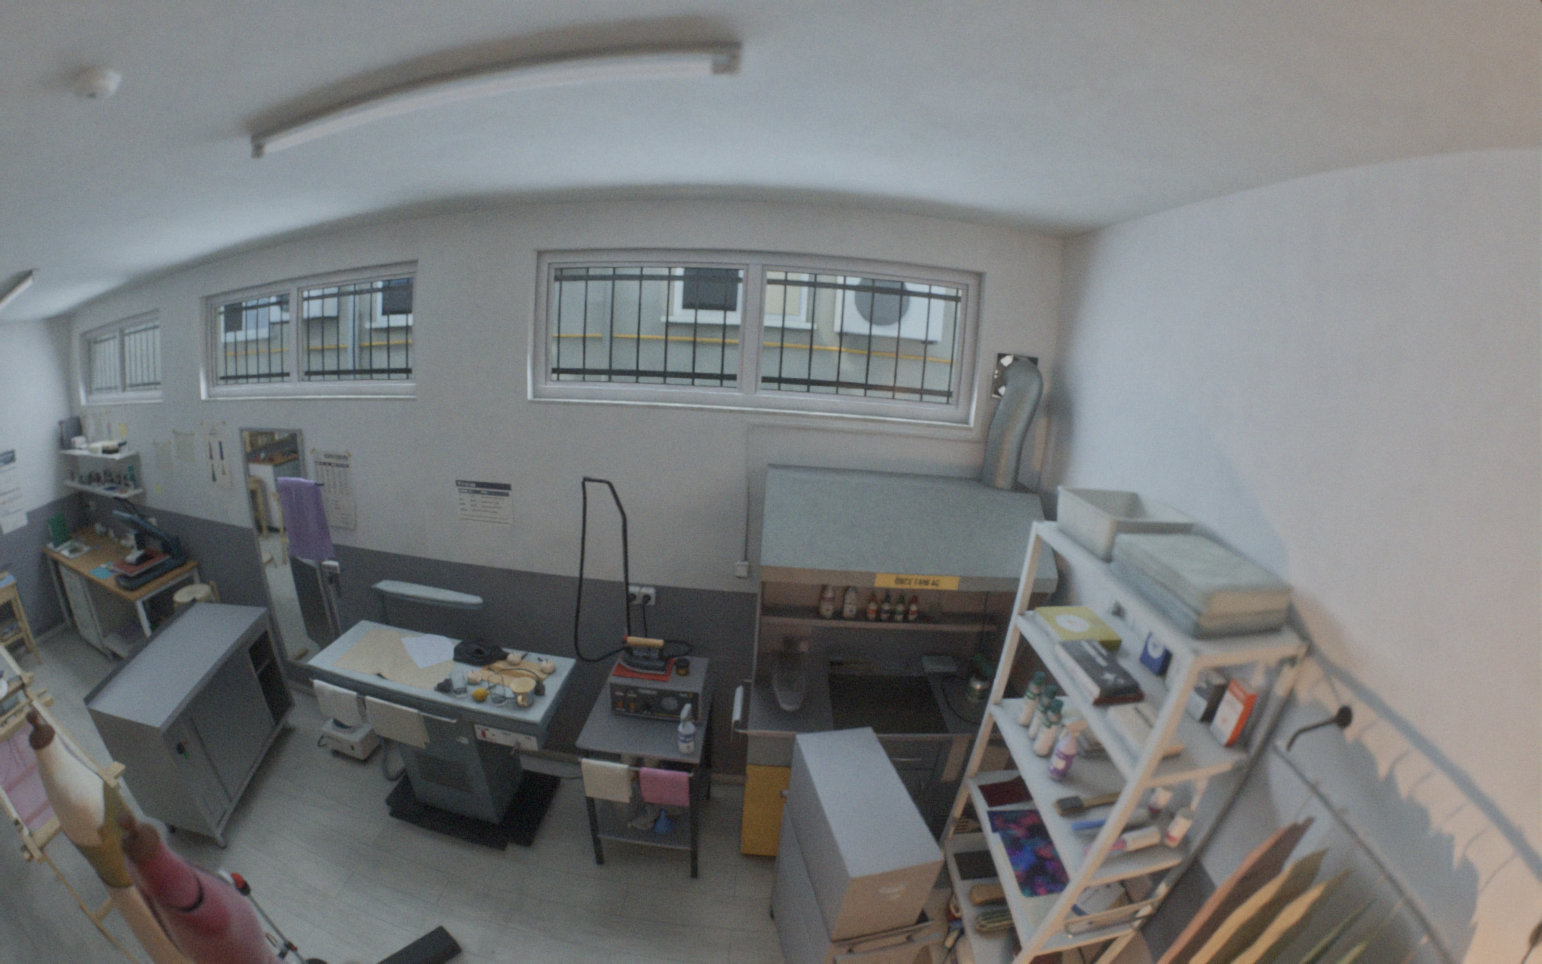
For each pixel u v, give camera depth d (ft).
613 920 6.196
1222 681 3.224
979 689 7.134
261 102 2.360
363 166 4.341
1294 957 1.542
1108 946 3.700
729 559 8.169
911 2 2.064
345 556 8.615
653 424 7.728
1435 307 1.440
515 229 7.109
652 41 2.673
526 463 7.969
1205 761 2.849
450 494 8.168
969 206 5.964
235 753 6.116
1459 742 1.016
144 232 4.118
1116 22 1.735
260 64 1.884
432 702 6.467
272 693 8.354
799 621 7.857
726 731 8.974
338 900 5.236
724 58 2.786
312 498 7.318
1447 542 1.434
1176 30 1.586
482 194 6.177
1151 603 3.277
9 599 5.292
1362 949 0.865
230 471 8.381
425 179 5.189
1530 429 0.775
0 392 5.312
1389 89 0.955
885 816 4.499
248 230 5.756
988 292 7.015
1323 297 2.469
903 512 6.751
